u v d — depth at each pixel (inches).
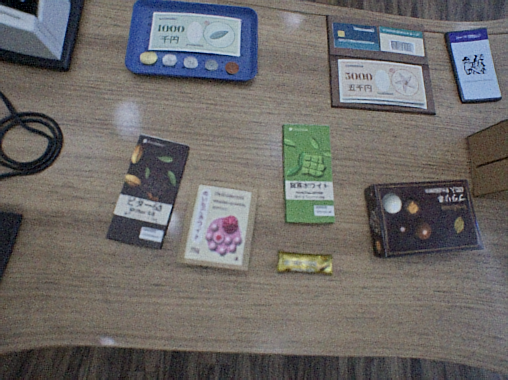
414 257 17.52
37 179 16.21
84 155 16.79
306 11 20.70
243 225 16.24
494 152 18.00
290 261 16.26
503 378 51.18
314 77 19.54
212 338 15.38
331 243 17.17
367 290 16.79
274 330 15.79
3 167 16.17
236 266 15.39
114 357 45.37
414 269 17.35
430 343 16.49
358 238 17.41
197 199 16.46
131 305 15.31
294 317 16.04
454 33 21.25
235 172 17.51
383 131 19.19
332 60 19.80
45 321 14.73
